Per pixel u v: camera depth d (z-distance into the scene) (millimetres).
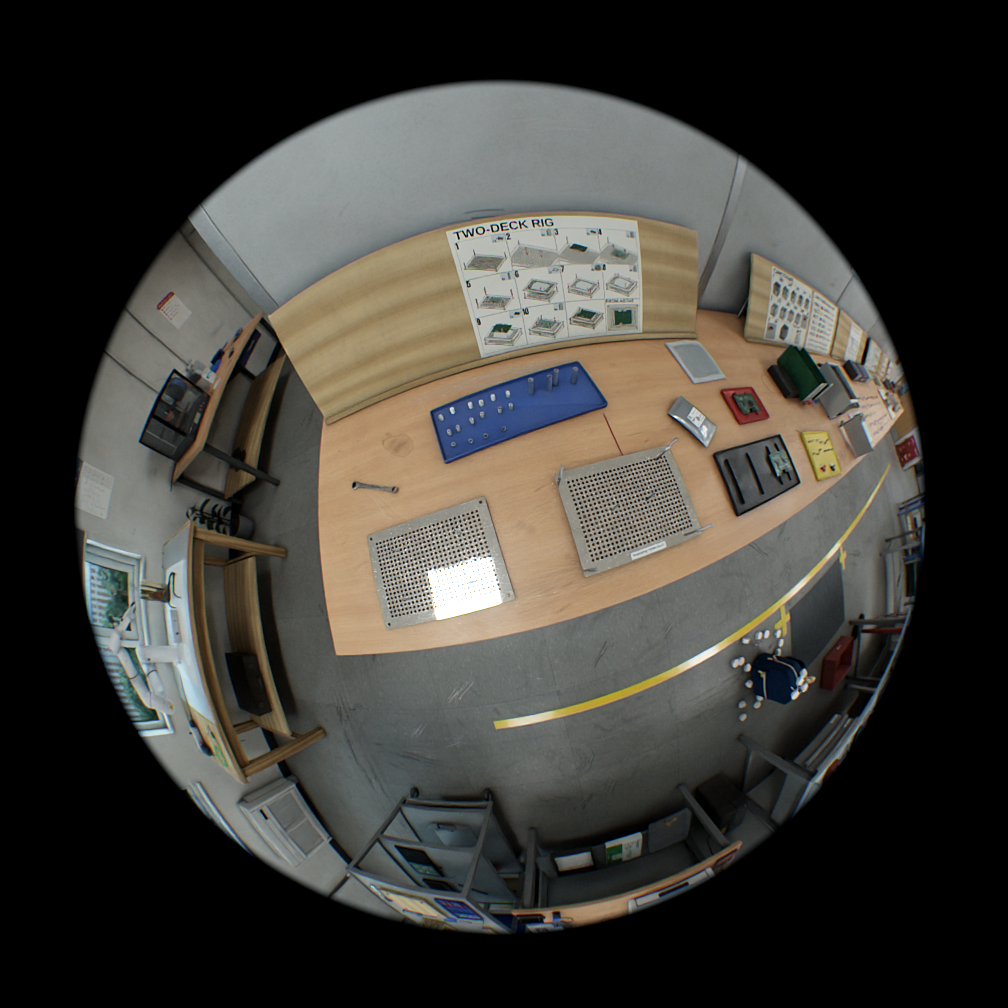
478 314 457
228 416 1543
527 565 422
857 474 949
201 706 430
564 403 489
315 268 298
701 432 423
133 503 505
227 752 360
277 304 324
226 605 1177
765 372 463
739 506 390
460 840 646
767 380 456
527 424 485
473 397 517
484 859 407
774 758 375
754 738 703
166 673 439
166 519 821
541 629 1168
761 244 221
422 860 399
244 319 1537
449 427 504
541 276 405
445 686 1136
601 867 421
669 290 419
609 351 520
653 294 432
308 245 240
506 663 1141
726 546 379
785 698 556
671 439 447
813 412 407
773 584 1004
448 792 927
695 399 464
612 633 1117
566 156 166
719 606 1052
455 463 485
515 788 911
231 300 1233
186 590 596
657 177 168
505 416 496
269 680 1003
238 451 1444
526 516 443
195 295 694
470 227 307
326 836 597
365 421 545
